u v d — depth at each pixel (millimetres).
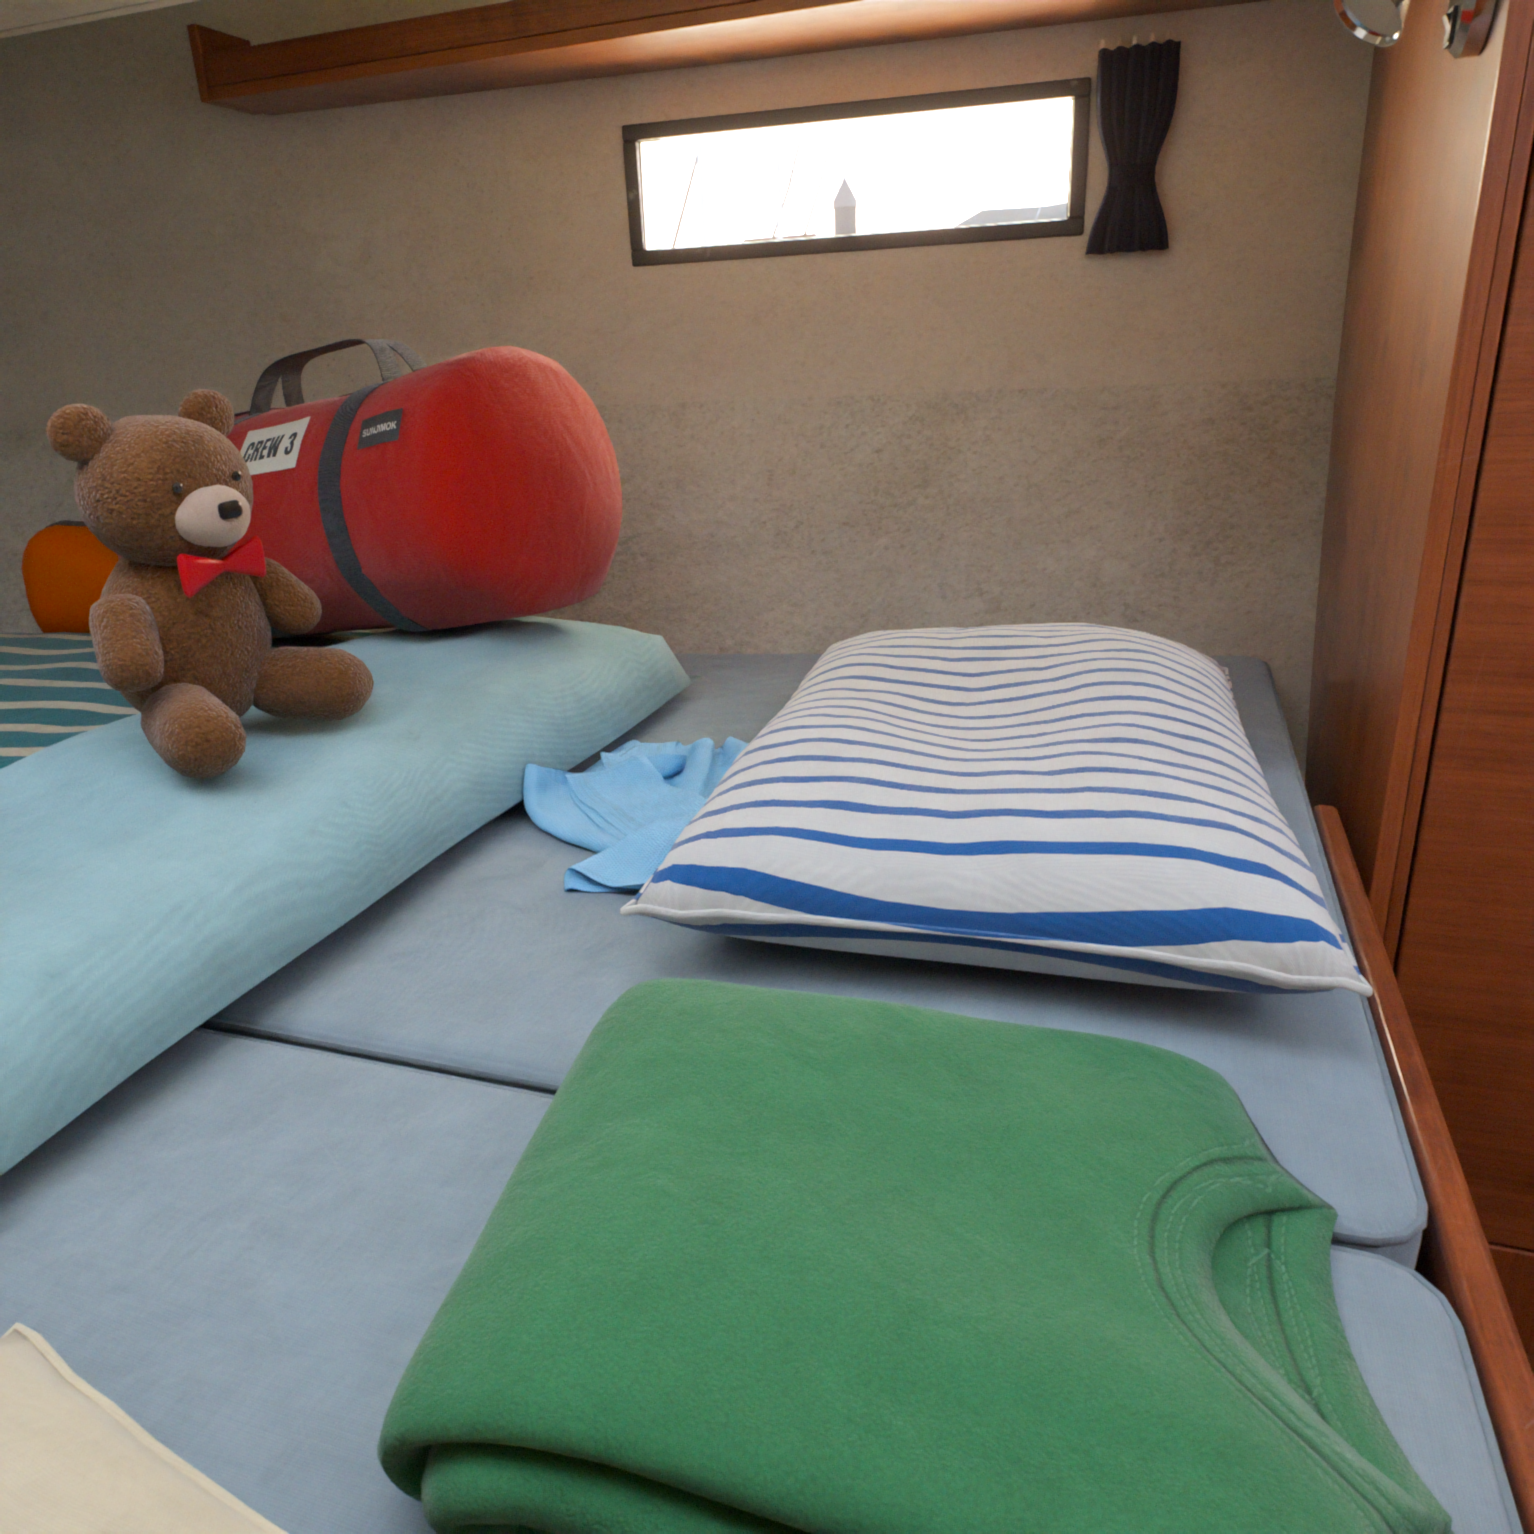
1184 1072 535
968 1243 424
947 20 1291
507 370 1025
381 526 1008
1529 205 762
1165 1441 349
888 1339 372
